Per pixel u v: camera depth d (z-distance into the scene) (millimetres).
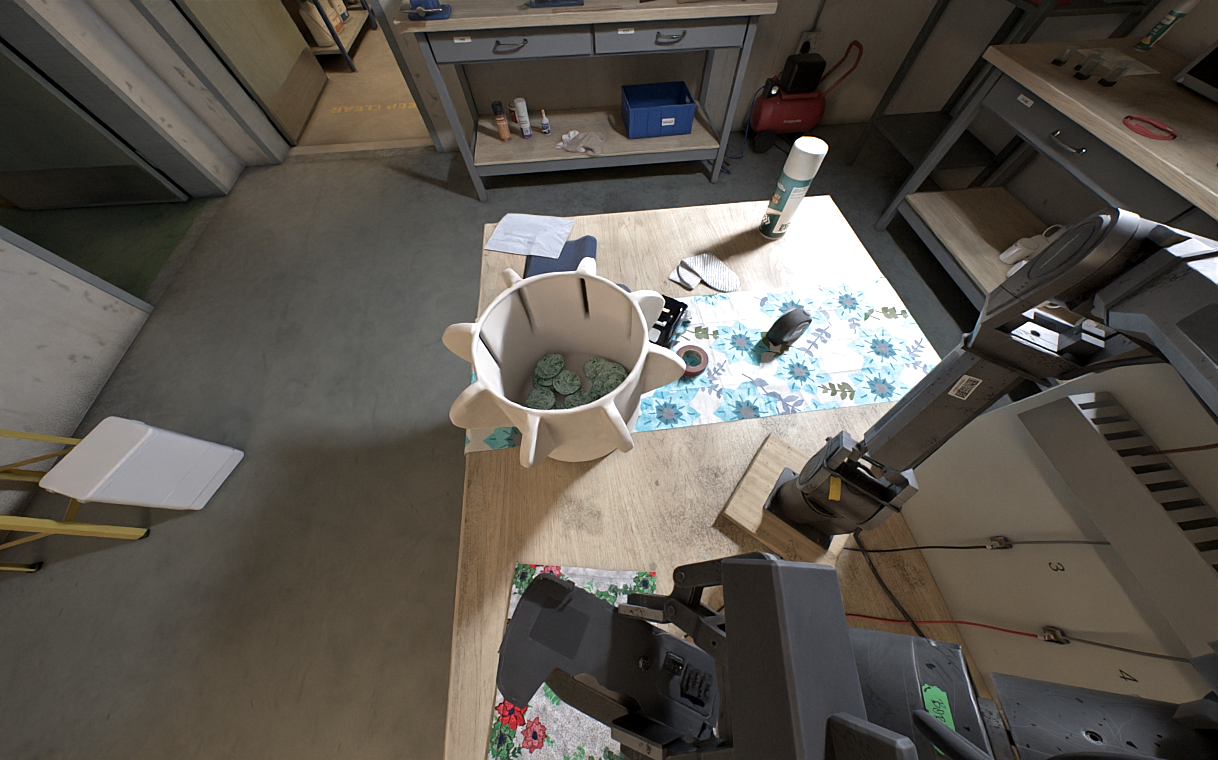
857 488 377
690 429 599
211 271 1976
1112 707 104
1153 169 1050
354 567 1271
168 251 2053
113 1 1740
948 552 465
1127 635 307
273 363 1685
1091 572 325
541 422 390
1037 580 369
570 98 2350
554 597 225
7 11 1517
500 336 493
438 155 2521
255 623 1191
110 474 1102
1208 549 257
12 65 1630
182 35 1922
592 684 213
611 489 551
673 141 2164
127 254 2041
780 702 93
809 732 89
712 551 509
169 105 2036
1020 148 1897
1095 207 1648
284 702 1094
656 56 2209
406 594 1231
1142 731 97
